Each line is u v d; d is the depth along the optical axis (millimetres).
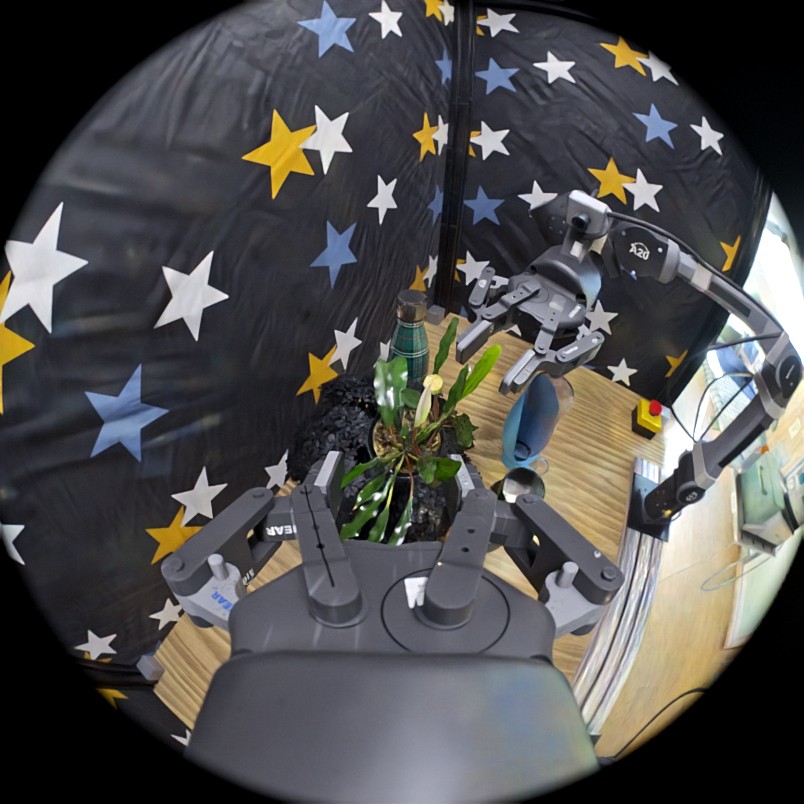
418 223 571
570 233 241
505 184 547
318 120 245
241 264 276
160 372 236
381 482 168
